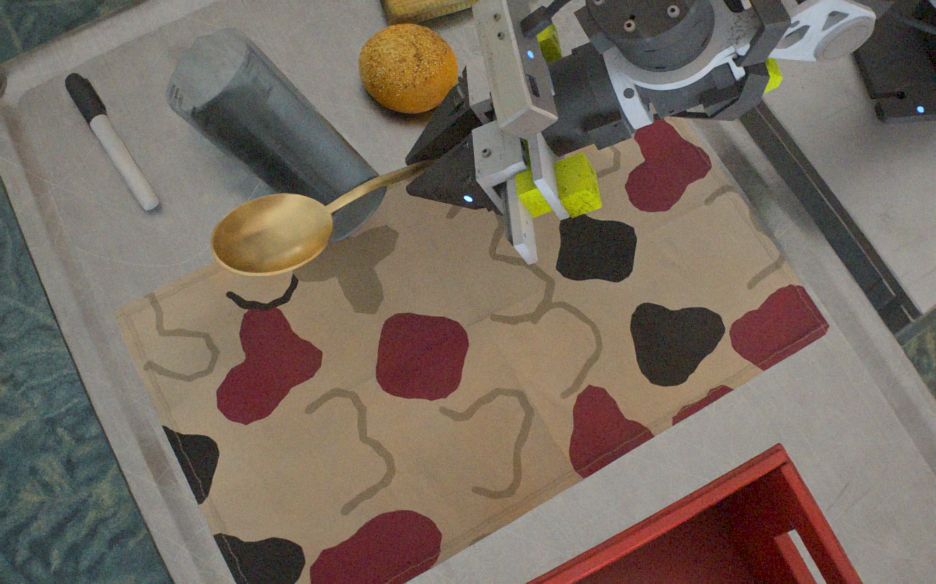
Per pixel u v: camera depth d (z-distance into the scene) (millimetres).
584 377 672
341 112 741
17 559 1488
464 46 766
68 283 676
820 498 648
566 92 580
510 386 668
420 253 700
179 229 702
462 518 635
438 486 641
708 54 520
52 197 707
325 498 636
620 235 711
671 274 702
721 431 662
